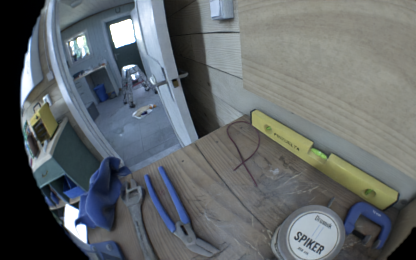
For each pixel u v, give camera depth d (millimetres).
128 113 2188
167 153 1416
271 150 346
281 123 367
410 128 100
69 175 421
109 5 2029
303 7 175
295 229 118
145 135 1676
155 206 212
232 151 354
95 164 843
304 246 96
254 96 418
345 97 181
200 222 202
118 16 2479
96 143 886
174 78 472
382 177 166
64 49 1702
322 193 227
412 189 95
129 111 2247
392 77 112
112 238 126
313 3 160
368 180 178
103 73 2792
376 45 117
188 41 676
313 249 90
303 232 112
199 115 1069
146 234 163
